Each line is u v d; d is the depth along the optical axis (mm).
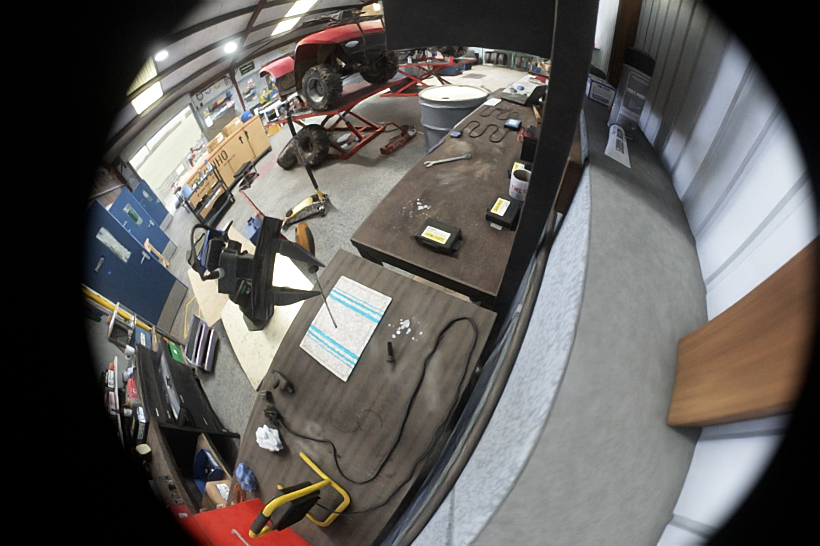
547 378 149
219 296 1228
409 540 160
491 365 789
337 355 546
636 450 89
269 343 630
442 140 1067
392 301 629
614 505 66
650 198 221
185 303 1569
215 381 1159
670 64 152
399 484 374
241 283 595
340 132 3168
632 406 109
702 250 165
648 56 143
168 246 1961
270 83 4960
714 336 79
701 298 145
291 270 783
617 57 389
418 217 792
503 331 962
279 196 2380
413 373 533
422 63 3083
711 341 81
